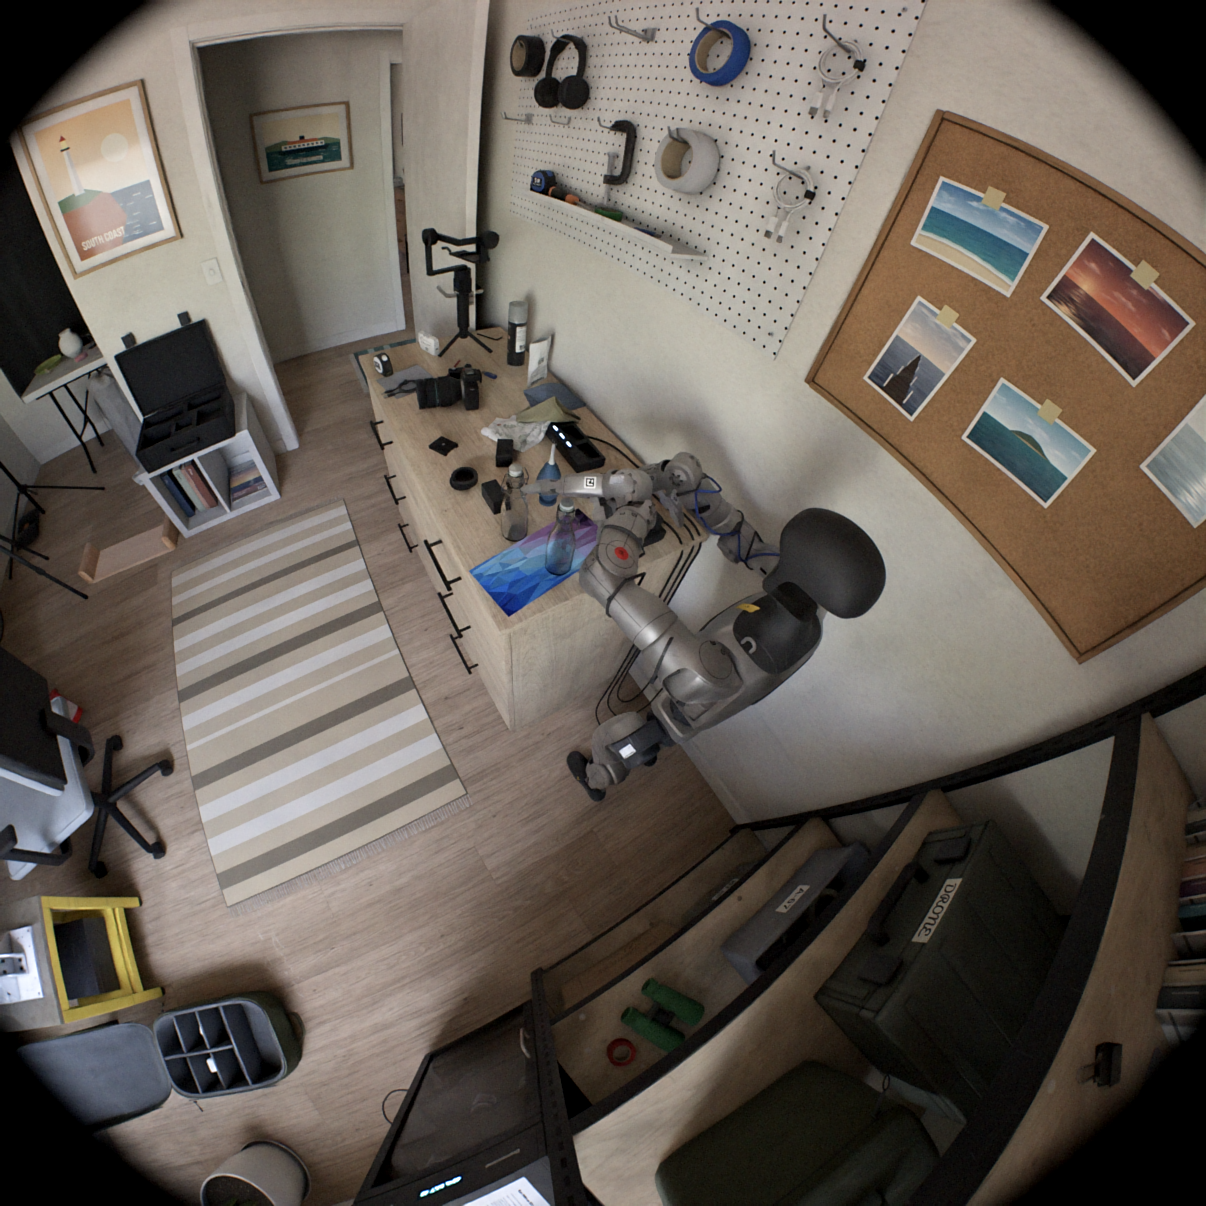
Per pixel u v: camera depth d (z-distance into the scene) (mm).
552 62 608
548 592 848
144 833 994
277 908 1017
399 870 1189
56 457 1799
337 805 1254
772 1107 316
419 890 1167
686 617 1264
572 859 1312
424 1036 900
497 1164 335
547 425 1090
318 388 2492
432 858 1234
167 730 1221
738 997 469
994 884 425
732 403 810
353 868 1157
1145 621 307
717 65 418
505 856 1283
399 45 1352
